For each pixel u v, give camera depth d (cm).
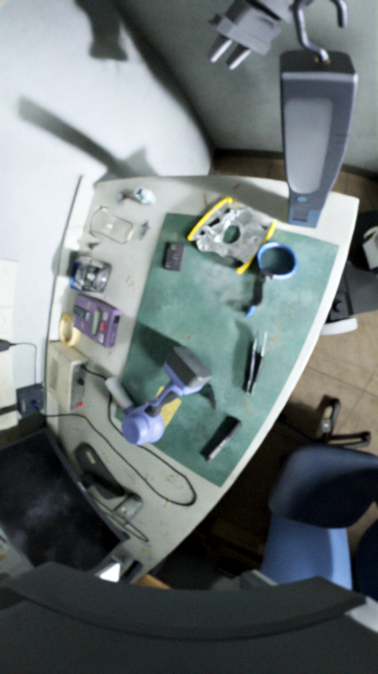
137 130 53.8
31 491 42.0
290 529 66.7
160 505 50.8
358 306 68.1
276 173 89.9
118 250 48.1
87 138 42.7
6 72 14.9
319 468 56.2
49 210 46.0
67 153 41.0
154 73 41.9
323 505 54.8
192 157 85.0
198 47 31.4
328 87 5.4
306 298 29.5
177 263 39.3
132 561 68.5
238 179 32.3
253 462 113.1
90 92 33.4
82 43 20.0
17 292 48.1
